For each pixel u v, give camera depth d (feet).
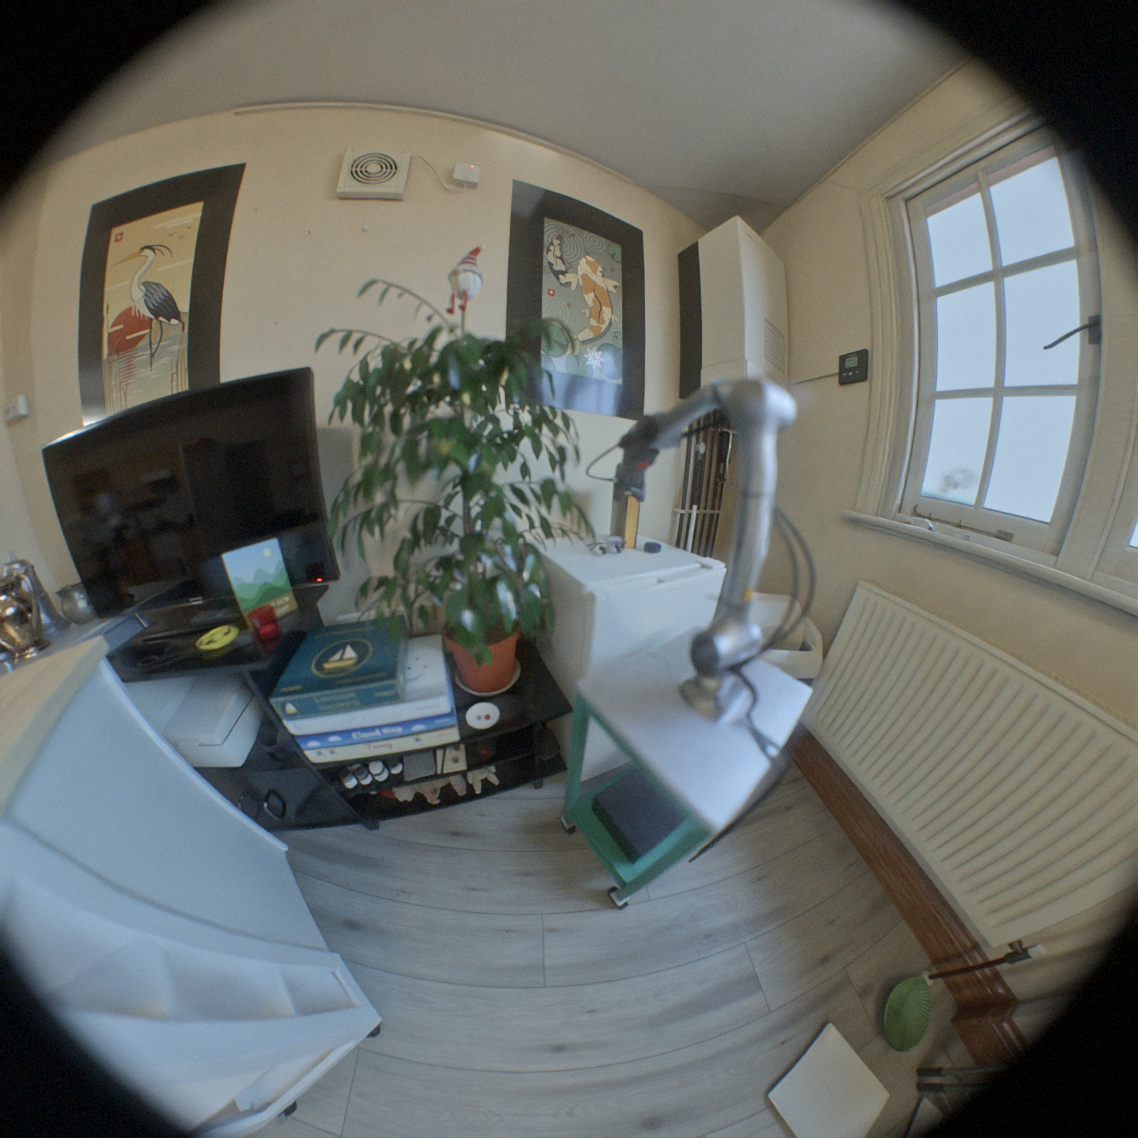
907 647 1.384
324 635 1.937
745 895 1.407
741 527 1.020
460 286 1.366
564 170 1.514
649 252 2.348
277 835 1.586
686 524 4.318
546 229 1.864
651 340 2.904
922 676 1.206
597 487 3.399
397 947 1.045
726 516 4.741
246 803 1.288
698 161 1.243
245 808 1.292
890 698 1.469
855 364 1.682
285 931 0.630
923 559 1.403
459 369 1.039
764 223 1.876
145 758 0.543
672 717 1.203
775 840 1.828
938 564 1.256
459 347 1.020
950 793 0.691
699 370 2.935
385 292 1.001
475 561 2.283
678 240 2.367
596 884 1.761
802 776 2.456
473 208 1.517
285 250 1.029
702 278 2.322
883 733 1.465
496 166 1.306
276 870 1.064
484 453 1.687
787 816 2.038
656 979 0.911
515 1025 0.630
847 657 2.034
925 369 1.065
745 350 2.269
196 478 1.102
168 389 0.994
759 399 0.771
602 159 1.461
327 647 1.791
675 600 2.174
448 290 1.880
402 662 1.883
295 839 1.634
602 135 1.119
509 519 1.584
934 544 1.274
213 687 1.407
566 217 1.843
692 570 2.347
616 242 2.158
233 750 1.223
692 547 4.288
